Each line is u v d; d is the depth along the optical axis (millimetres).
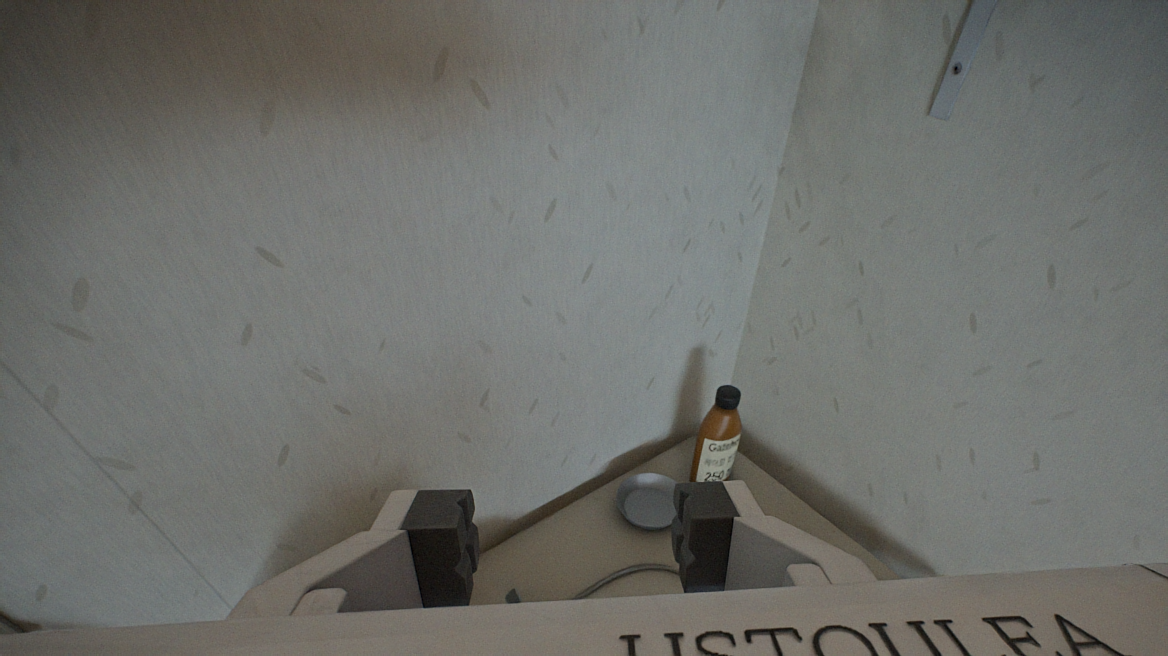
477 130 386
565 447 671
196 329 344
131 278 309
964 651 61
